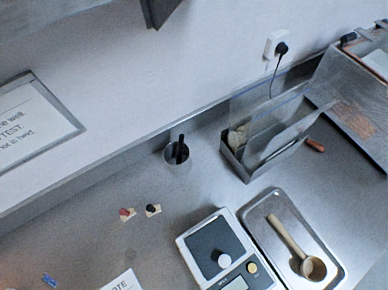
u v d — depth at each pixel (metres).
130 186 0.583
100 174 0.560
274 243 0.507
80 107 0.379
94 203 0.554
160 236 0.514
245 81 0.661
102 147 0.507
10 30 0.100
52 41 0.263
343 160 0.635
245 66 0.595
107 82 0.374
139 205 0.555
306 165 0.625
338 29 0.743
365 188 0.585
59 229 0.513
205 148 0.652
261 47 0.565
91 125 0.430
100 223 0.526
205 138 0.672
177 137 0.653
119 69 0.368
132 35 0.331
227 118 0.716
